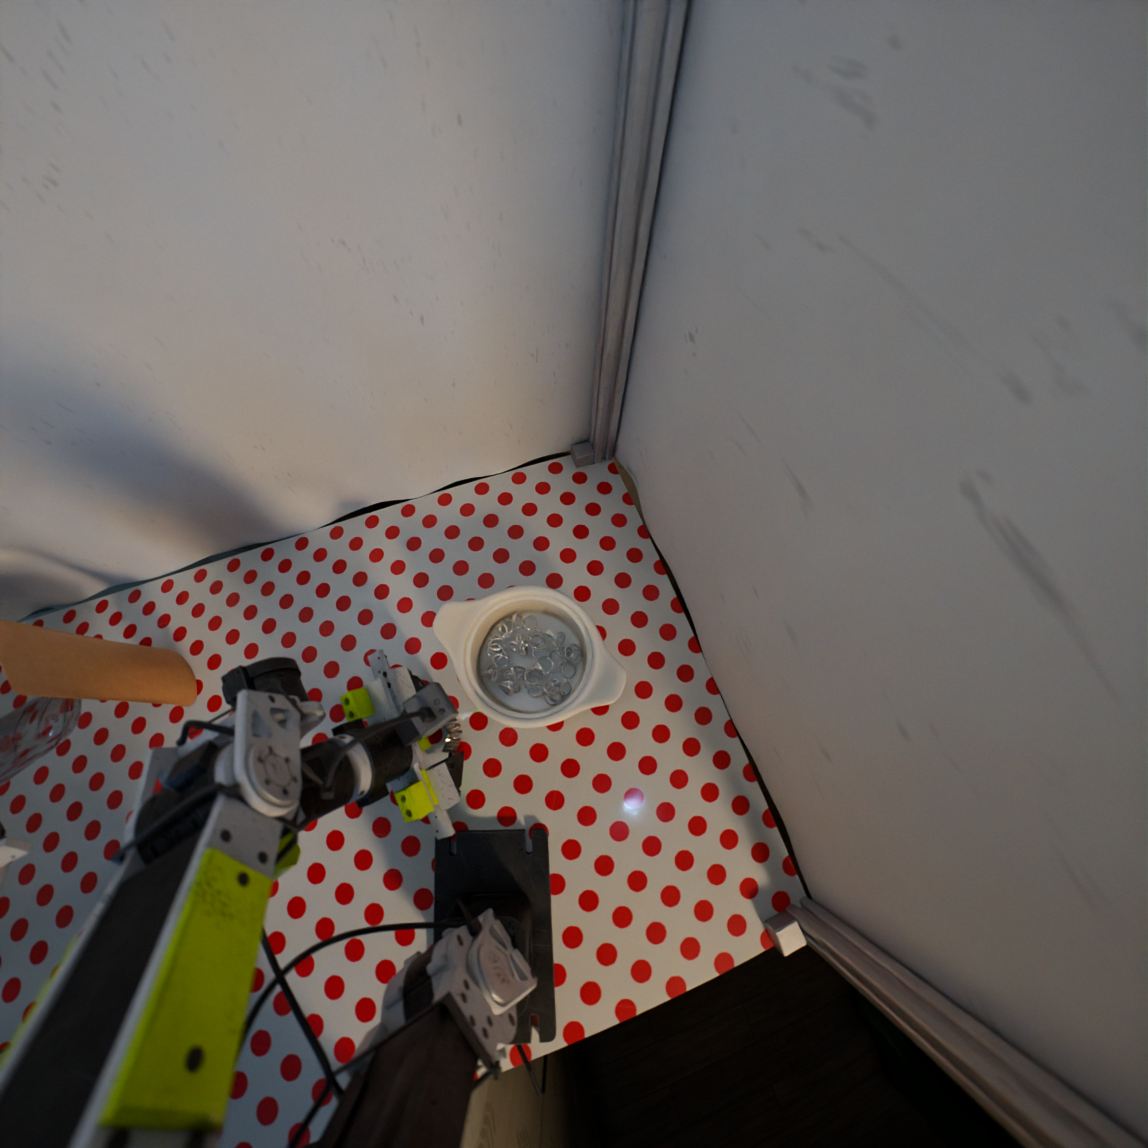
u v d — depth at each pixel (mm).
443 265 316
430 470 559
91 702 441
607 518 590
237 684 268
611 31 212
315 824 402
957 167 119
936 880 218
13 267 199
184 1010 97
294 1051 306
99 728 428
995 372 130
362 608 519
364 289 313
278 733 228
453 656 430
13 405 269
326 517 561
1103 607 114
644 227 311
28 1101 80
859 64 131
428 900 375
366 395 405
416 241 292
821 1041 872
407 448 500
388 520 579
